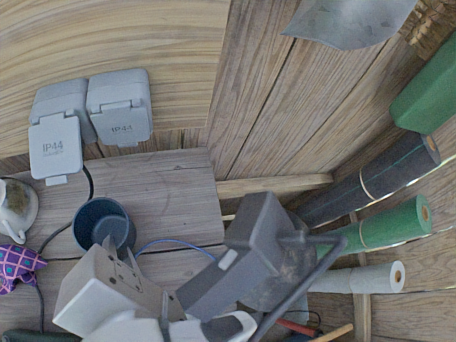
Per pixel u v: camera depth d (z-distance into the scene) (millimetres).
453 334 168
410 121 222
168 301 210
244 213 135
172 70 237
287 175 764
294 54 266
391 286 404
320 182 752
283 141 529
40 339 284
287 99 373
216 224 391
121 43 191
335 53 246
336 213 684
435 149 261
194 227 390
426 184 353
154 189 412
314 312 946
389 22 82
